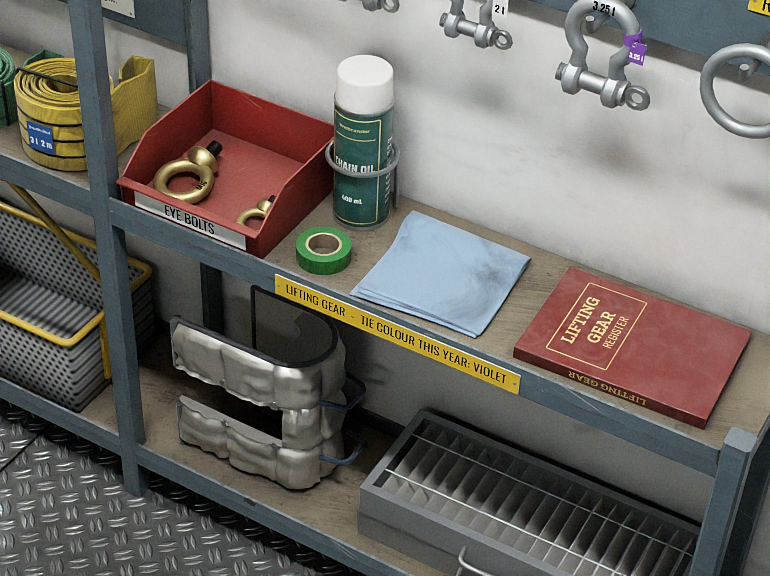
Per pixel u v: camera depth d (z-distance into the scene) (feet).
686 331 5.267
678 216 5.297
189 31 5.959
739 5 4.650
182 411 6.542
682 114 5.050
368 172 5.503
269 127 5.971
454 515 6.177
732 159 5.051
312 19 5.642
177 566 6.540
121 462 6.978
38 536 6.637
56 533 6.653
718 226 5.235
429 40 5.417
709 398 5.023
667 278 5.480
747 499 5.858
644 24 4.858
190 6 5.757
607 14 4.718
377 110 5.361
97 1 5.211
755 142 4.968
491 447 6.332
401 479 6.283
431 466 6.357
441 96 5.535
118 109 5.889
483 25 4.963
